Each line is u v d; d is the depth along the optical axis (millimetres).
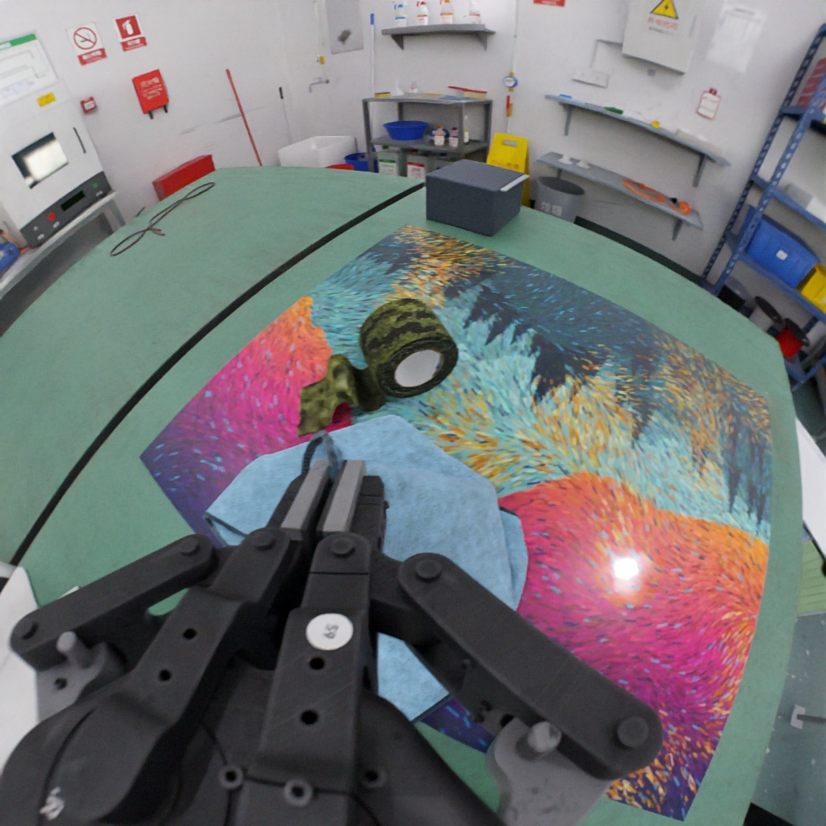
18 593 170
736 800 72
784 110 527
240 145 2117
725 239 1258
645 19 614
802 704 404
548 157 1508
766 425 250
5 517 218
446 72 1491
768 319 1171
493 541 185
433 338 238
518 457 254
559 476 243
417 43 1371
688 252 1507
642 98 1007
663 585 187
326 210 507
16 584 175
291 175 654
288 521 79
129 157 1422
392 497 135
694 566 189
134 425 286
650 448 249
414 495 146
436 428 270
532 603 195
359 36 1442
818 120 416
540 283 370
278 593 69
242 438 272
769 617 148
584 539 215
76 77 762
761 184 781
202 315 371
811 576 487
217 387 303
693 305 362
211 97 1603
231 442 270
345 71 1756
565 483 239
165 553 63
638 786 102
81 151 850
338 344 324
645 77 901
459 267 388
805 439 644
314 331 336
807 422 1063
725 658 141
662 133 936
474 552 173
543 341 318
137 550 216
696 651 152
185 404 296
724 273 1170
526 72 1258
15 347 419
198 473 254
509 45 1152
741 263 1273
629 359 304
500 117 1606
